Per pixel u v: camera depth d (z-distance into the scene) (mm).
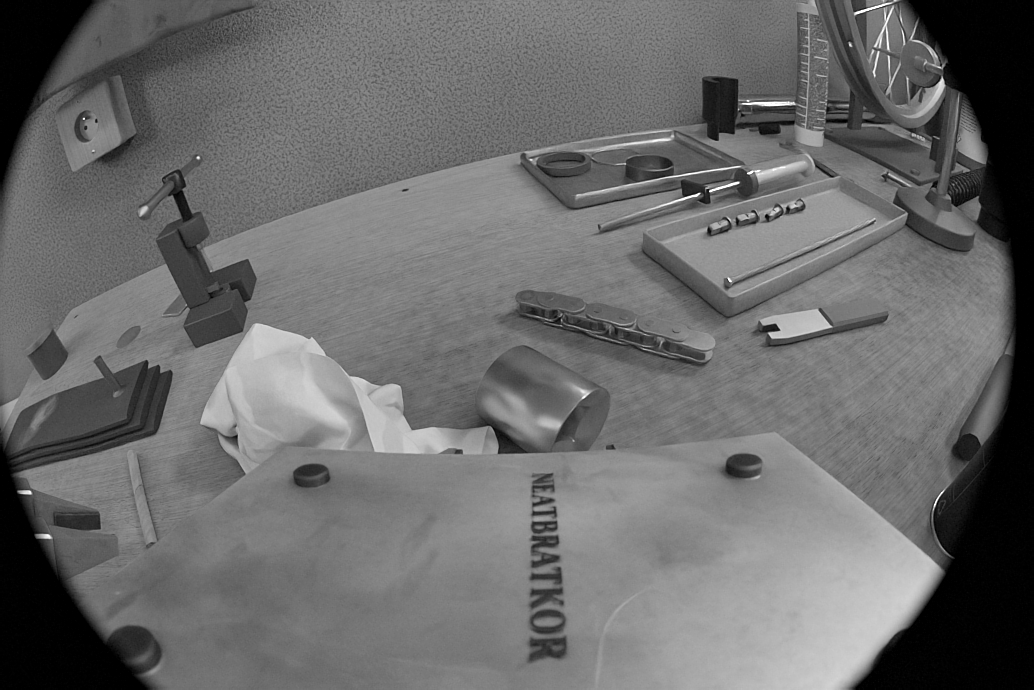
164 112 387
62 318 451
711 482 58
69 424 222
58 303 437
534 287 318
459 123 524
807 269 272
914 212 311
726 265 304
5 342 411
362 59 443
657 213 385
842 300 259
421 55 462
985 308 214
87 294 455
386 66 457
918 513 130
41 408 238
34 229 367
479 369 261
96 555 128
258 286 381
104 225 421
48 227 379
